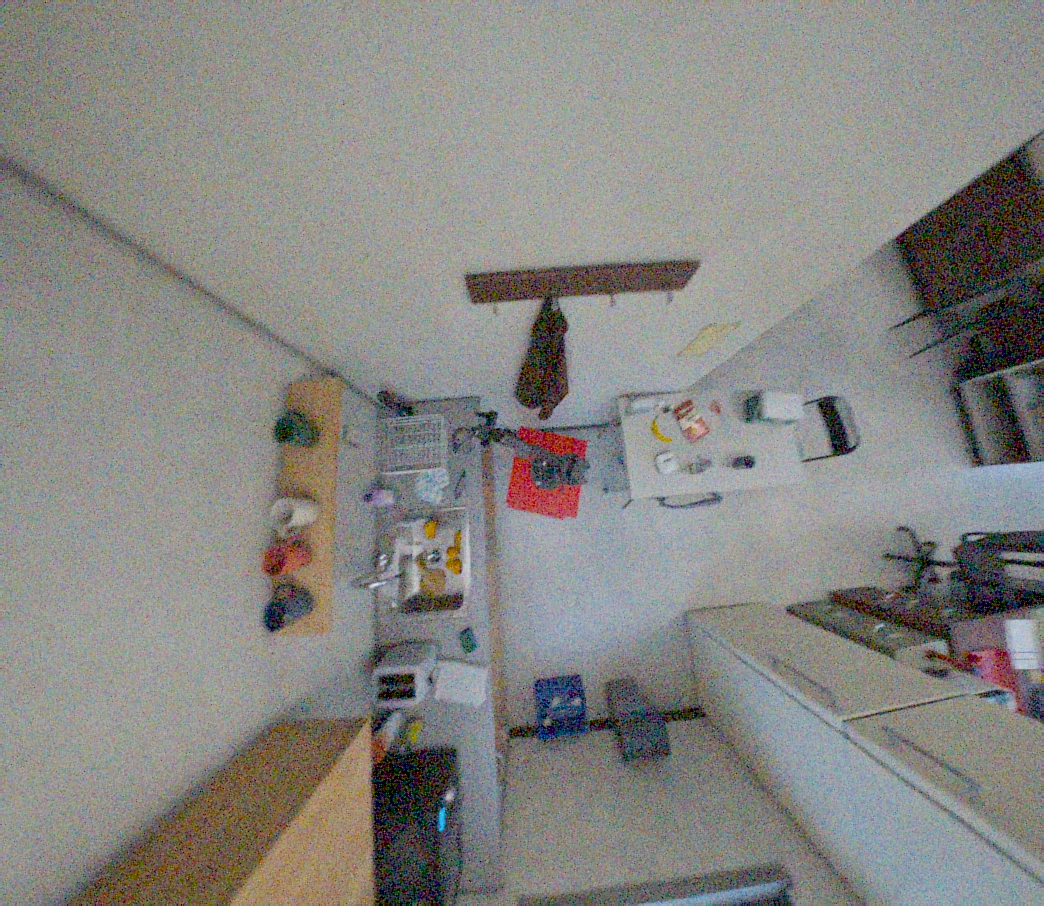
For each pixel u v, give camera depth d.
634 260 0.686
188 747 0.537
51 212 0.390
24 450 0.363
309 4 0.275
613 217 0.571
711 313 0.923
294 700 0.814
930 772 0.743
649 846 1.206
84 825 0.380
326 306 0.742
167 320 0.560
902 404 2.409
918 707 0.970
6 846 0.312
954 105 0.382
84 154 0.356
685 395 1.649
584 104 0.390
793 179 0.505
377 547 1.345
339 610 1.055
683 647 2.082
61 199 0.400
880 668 1.211
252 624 0.711
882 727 0.869
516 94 0.374
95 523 0.437
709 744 1.694
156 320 0.540
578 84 0.368
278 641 0.783
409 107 0.376
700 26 0.317
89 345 0.439
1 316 0.343
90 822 0.386
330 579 0.789
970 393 2.305
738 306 0.893
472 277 0.685
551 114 0.400
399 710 1.221
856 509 2.249
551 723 1.954
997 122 0.400
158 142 0.364
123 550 0.472
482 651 1.264
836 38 0.322
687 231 0.613
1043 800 0.617
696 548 2.206
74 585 0.405
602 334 1.004
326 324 0.813
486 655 1.261
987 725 0.842
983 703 0.926
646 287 0.757
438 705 1.225
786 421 1.526
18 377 0.359
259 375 0.784
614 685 1.984
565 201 0.531
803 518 2.240
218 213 0.475
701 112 0.404
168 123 0.347
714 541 2.214
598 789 1.497
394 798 0.974
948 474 2.295
